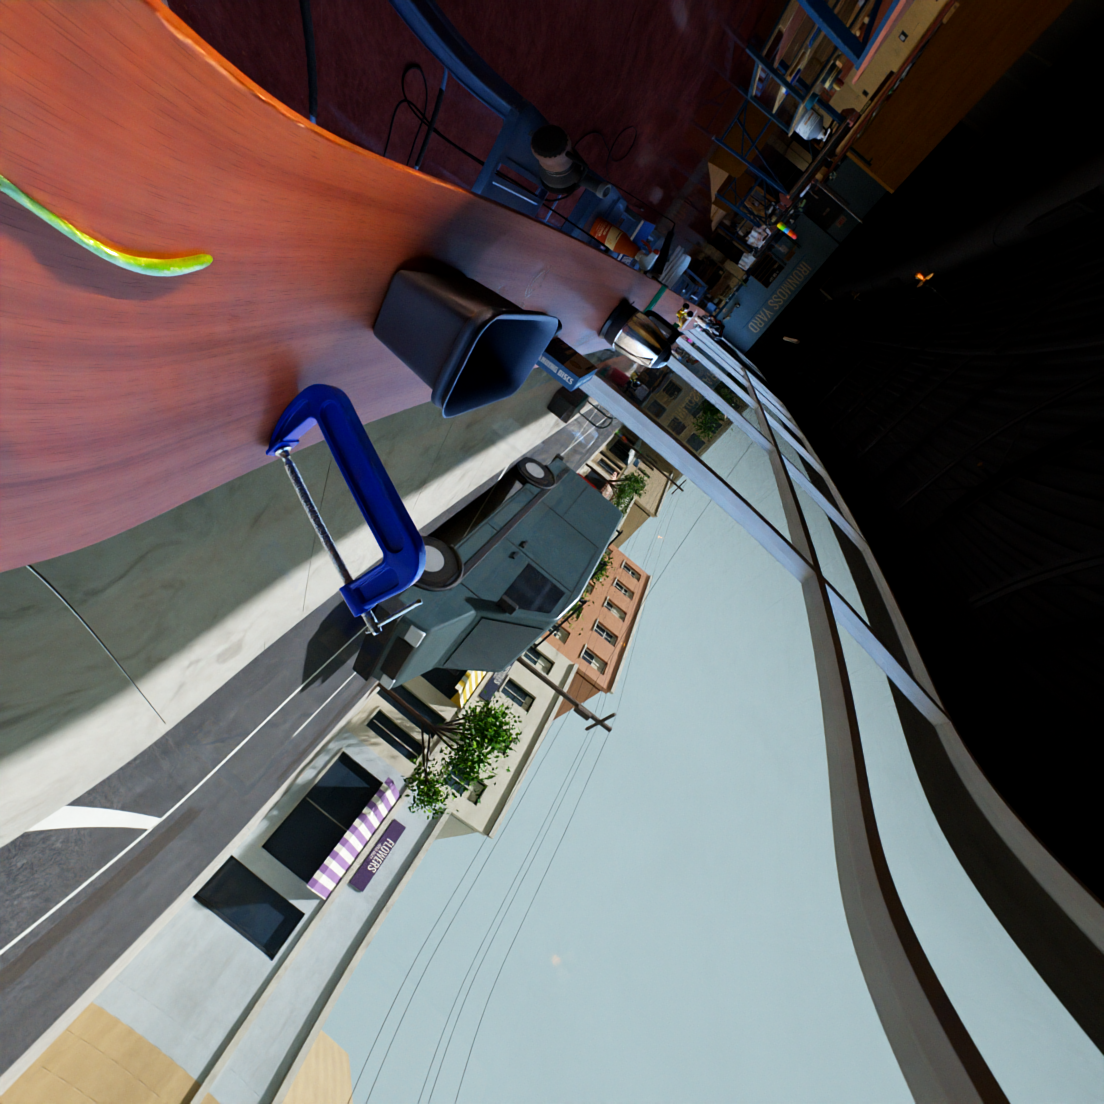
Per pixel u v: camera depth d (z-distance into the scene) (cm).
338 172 24.4
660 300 183.0
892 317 694.4
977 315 440.7
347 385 46.2
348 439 38.9
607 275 95.3
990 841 115.9
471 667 656.7
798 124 287.0
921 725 156.8
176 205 18.7
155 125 16.9
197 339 24.8
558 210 238.7
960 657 220.4
